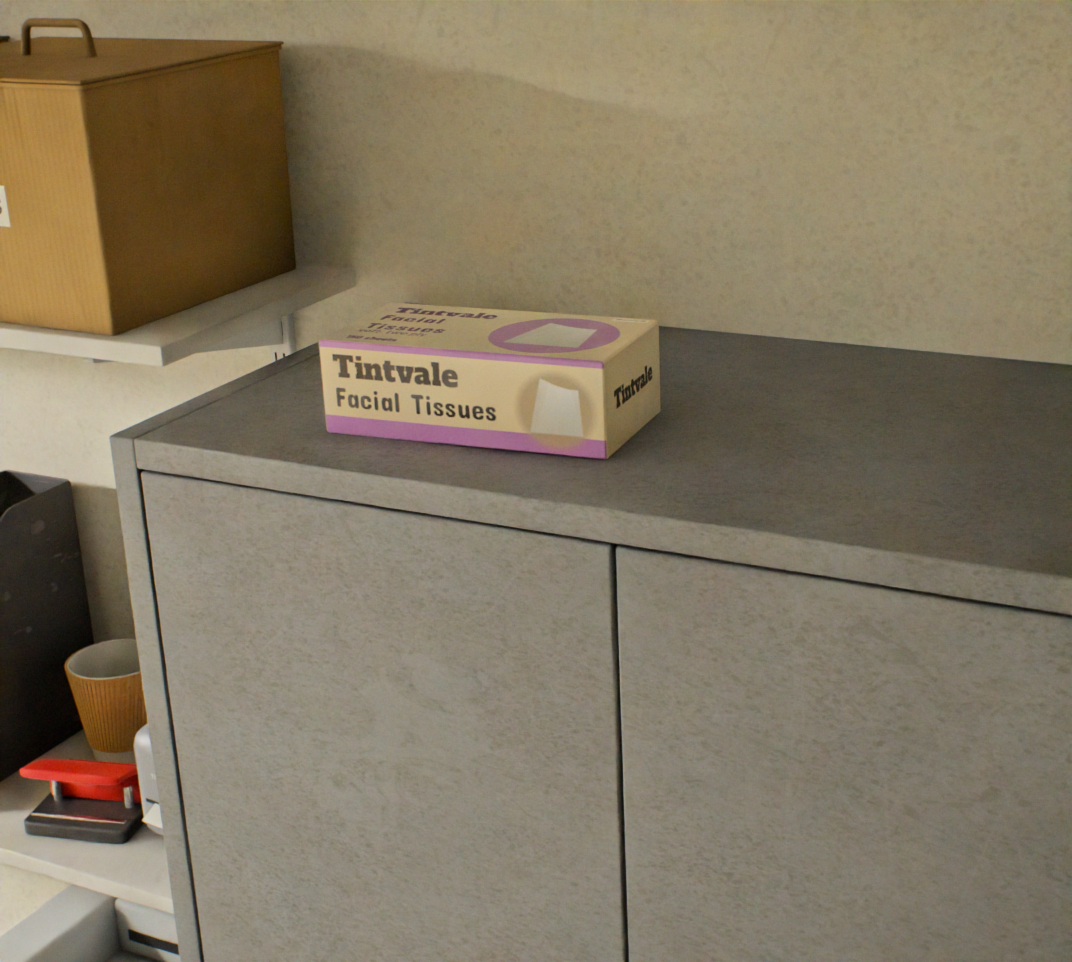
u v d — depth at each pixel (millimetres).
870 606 1080
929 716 1086
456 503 1203
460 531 1209
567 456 1247
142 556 1362
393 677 1282
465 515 1203
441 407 1271
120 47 1632
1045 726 1052
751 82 1458
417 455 1263
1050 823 1071
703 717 1165
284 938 1429
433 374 1265
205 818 1426
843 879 1155
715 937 1221
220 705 1375
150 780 1728
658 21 1479
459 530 1209
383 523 1239
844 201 1454
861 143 1431
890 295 1462
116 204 1469
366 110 1643
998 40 1354
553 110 1552
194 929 1478
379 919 1371
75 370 1929
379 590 1261
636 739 1197
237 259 1615
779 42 1436
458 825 1299
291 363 1499
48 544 1920
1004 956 1117
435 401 1271
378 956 1385
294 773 1362
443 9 1570
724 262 1523
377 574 1257
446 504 1207
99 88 1432
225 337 1528
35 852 1765
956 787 1093
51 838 1789
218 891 1448
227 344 1683
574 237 1584
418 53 1597
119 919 2037
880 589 1074
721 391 1373
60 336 1504
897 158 1422
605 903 1258
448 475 1220
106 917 2028
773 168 1474
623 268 1571
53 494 1916
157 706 1410
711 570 1125
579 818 1243
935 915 1131
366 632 1280
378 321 1336
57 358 1935
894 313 1466
